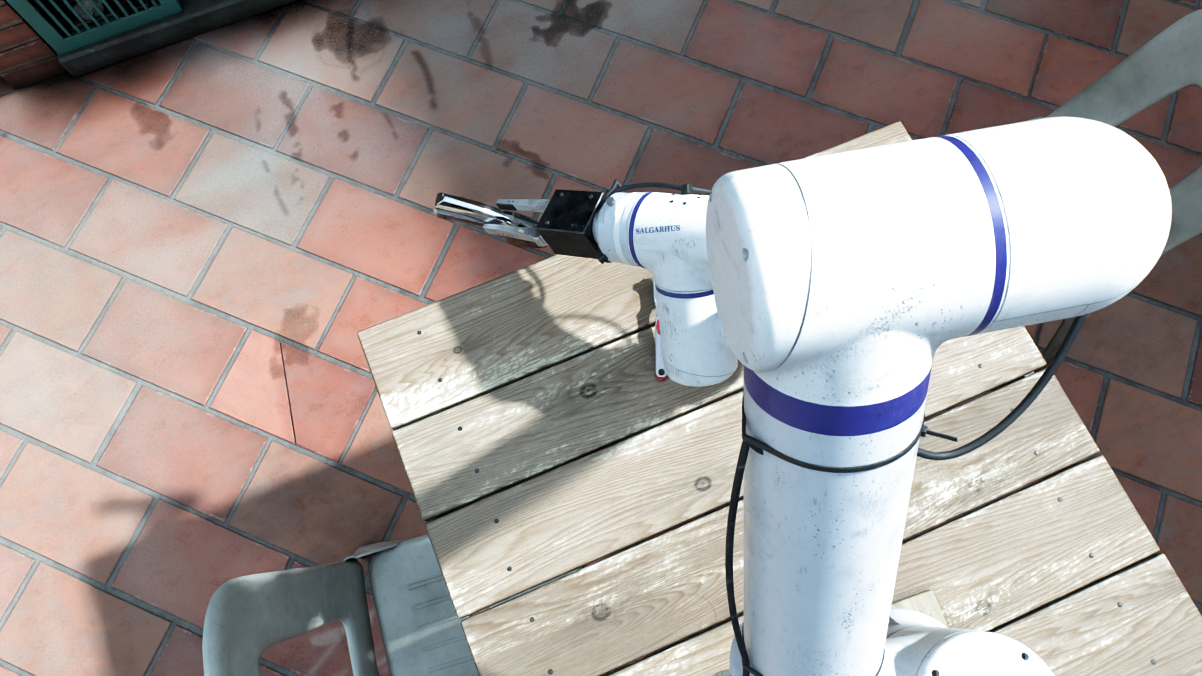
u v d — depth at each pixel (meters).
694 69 2.345
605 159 2.267
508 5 2.414
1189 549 1.956
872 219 0.502
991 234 0.503
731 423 1.245
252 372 2.106
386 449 2.046
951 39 2.364
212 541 1.987
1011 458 1.225
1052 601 1.183
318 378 2.099
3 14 2.125
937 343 0.559
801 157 2.262
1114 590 1.170
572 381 1.266
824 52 2.360
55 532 1.998
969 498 1.209
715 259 0.591
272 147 2.291
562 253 1.207
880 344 0.531
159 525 1.999
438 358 1.279
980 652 0.870
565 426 1.247
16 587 1.962
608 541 1.198
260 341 2.129
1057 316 0.550
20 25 2.172
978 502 1.208
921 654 0.895
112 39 2.302
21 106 2.337
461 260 2.188
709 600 1.173
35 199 2.253
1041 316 0.544
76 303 2.165
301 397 2.086
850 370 0.543
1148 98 1.525
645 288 1.308
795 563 0.671
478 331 1.291
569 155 2.272
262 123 2.312
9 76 2.303
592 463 1.230
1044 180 0.508
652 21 2.393
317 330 2.136
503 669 1.150
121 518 2.006
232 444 2.054
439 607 1.525
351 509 2.005
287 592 1.298
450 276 2.175
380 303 2.156
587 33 2.384
